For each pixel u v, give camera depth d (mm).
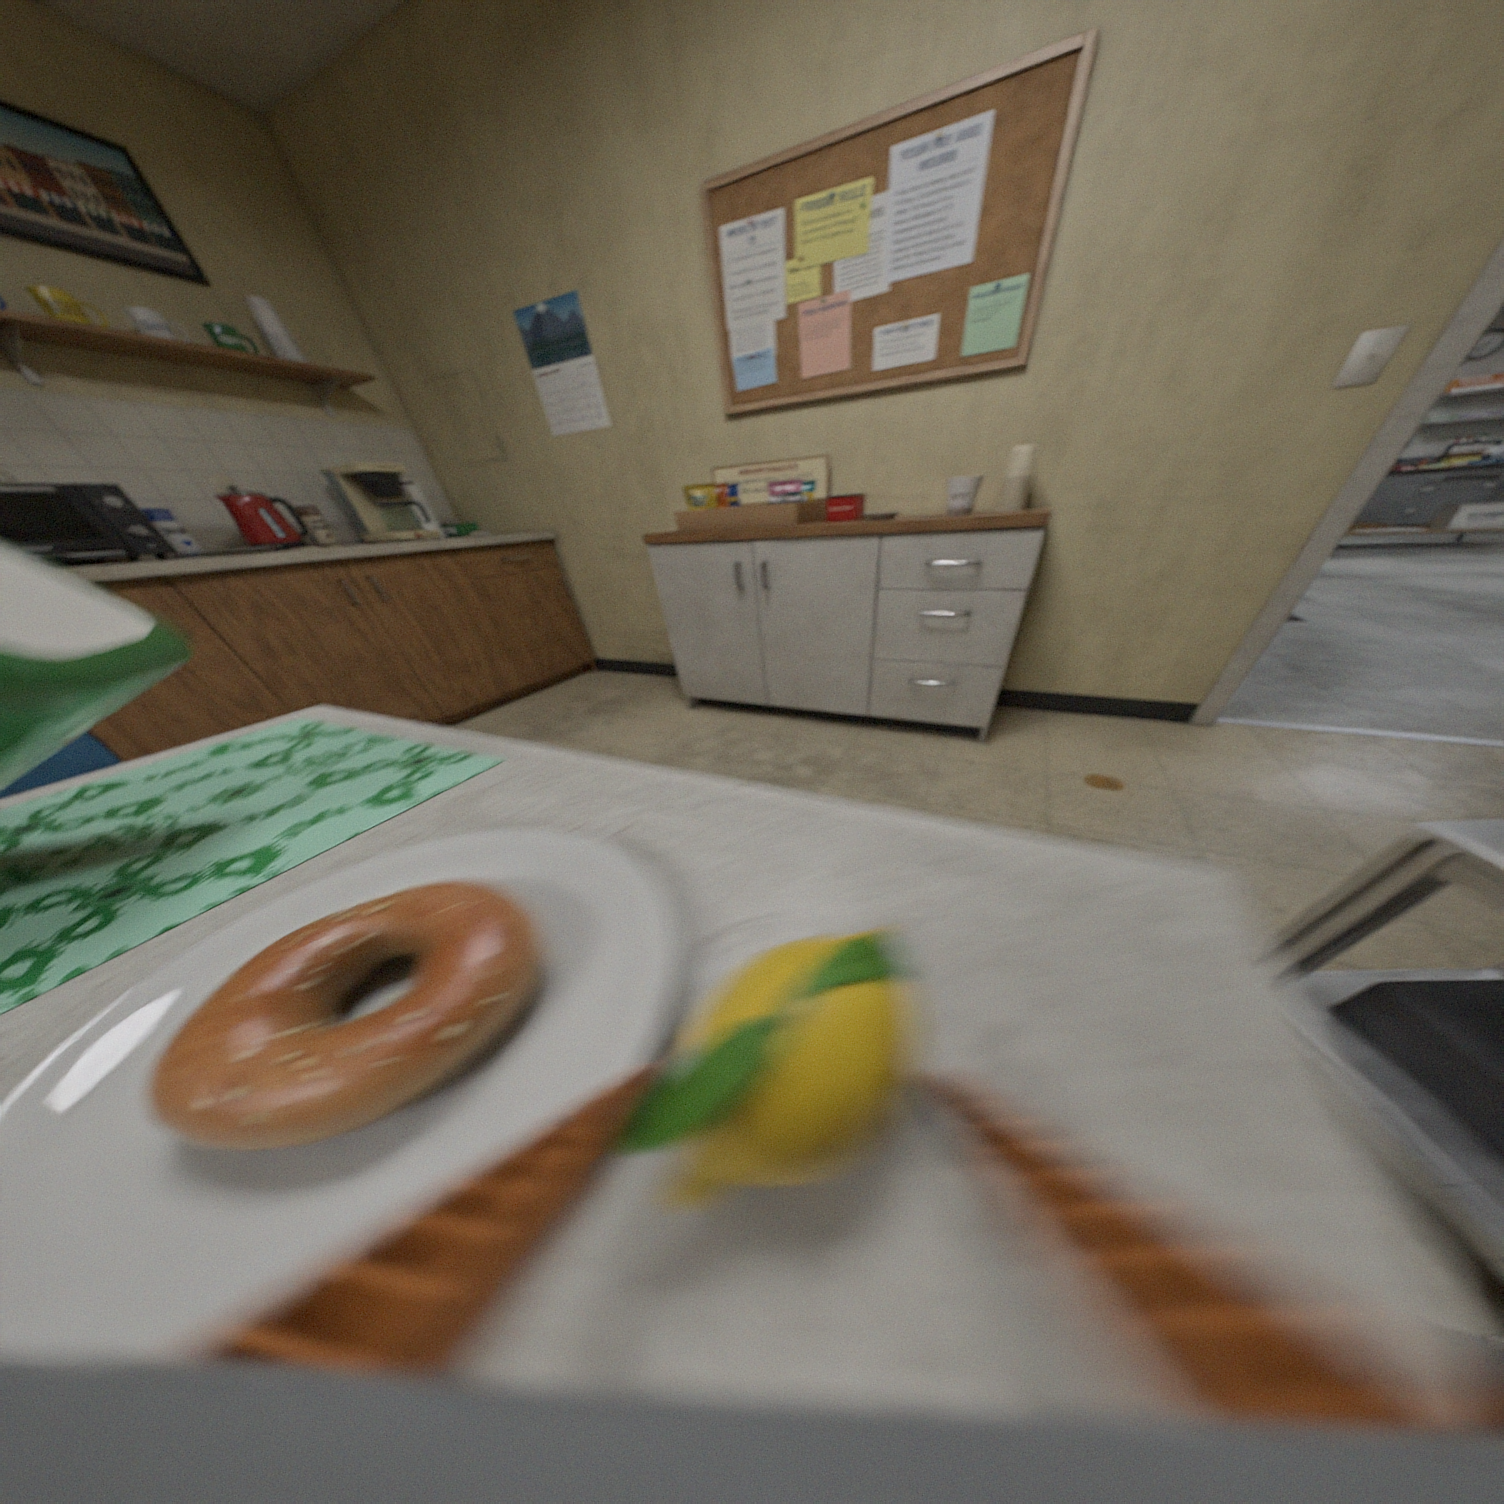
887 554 1328
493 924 166
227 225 1558
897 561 1330
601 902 207
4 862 277
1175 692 1624
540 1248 69
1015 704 1875
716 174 1247
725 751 1698
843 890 216
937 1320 101
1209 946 178
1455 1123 512
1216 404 1167
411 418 2118
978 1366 95
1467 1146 494
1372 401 1074
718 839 256
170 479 1577
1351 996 605
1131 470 1305
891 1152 128
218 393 1625
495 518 2303
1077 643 1644
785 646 1662
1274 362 1092
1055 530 1460
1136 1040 150
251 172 1576
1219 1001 159
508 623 2137
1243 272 1030
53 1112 139
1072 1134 129
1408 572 3806
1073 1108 134
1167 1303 56
